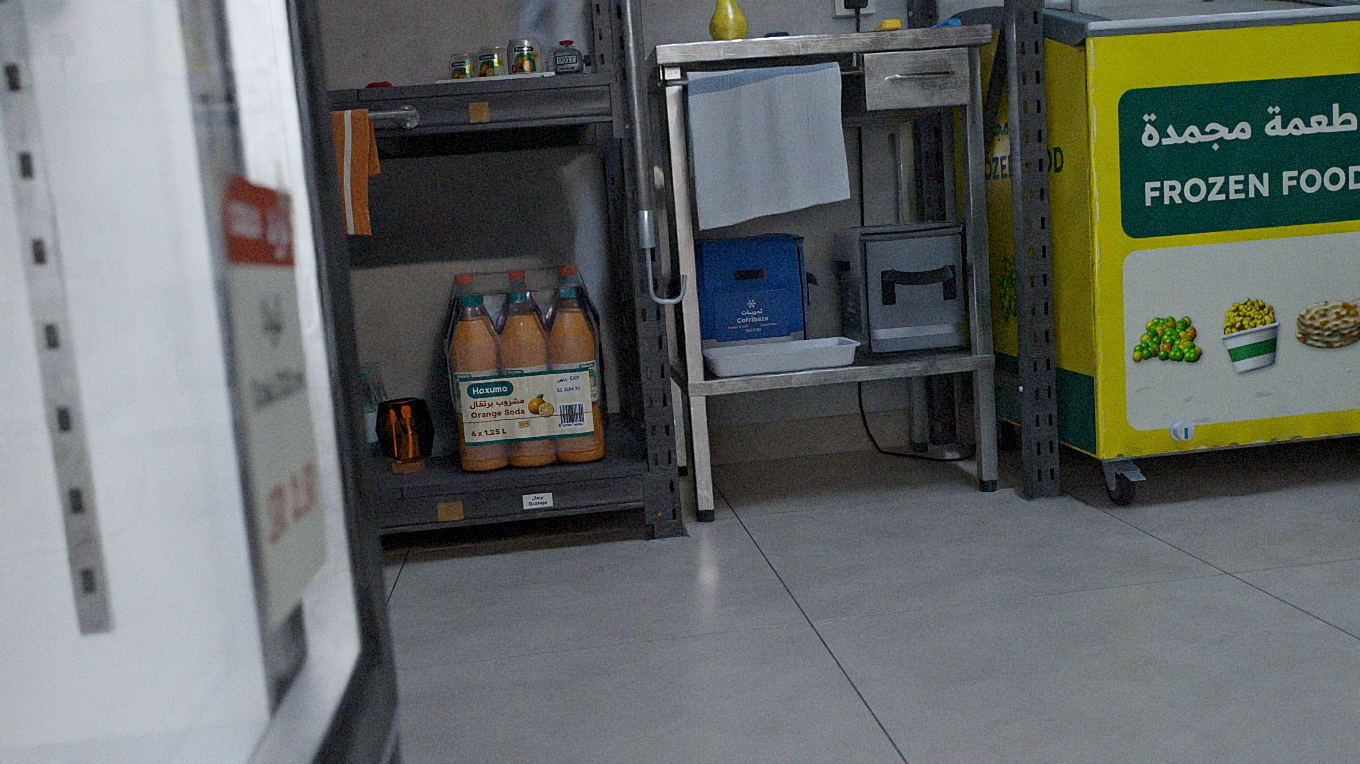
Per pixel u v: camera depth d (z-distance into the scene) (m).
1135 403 2.006
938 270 2.257
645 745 1.274
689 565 1.923
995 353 2.444
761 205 2.045
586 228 2.597
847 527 2.076
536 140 2.509
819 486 2.400
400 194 2.542
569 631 1.653
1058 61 2.031
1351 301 2.029
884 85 2.102
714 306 2.345
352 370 0.573
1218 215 1.982
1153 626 1.500
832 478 2.462
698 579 1.845
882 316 2.287
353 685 0.523
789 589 1.761
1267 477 2.192
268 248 0.435
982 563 1.813
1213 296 1.999
